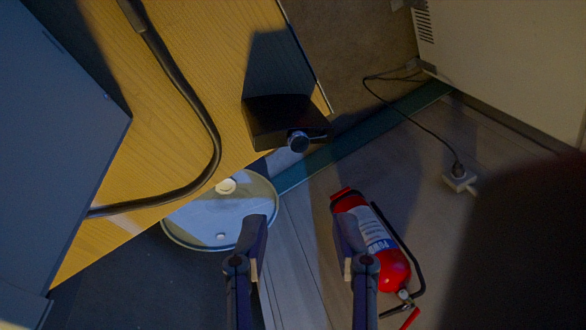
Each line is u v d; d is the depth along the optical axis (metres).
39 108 0.232
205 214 0.923
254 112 0.341
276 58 0.356
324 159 1.537
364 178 1.340
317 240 1.244
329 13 1.202
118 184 0.400
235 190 0.898
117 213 0.415
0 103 0.204
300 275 1.174
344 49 1.313
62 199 0.218
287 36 0.344
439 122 1.343
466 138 1.219
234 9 0.312
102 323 0.648
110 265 0.753
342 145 1.540
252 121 0.324
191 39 0.318
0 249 0.168
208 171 0.417
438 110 1.394
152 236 0.965
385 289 0.878
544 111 0.904
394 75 1.468
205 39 0.322
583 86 0.745
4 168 0.188
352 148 1.489
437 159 1.220
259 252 0.133
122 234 0.454
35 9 0.268
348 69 1.378
